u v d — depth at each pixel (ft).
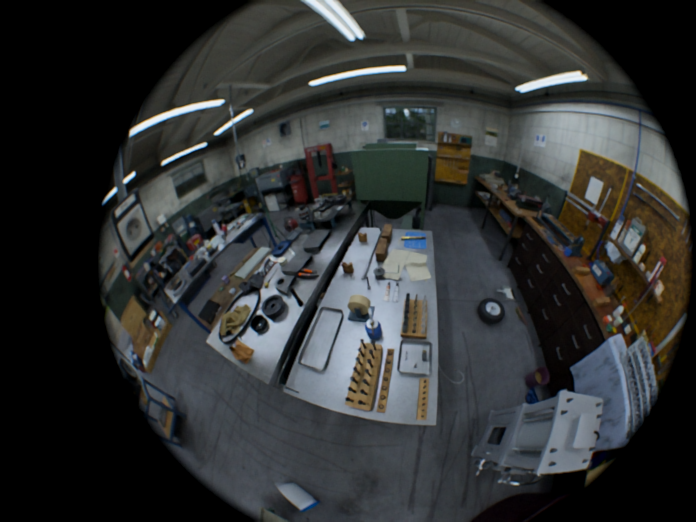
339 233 4.916
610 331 1.684
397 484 1.790
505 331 5.150
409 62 5.796
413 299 3.118
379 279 3.523
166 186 5.159
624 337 1.394
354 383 1.853
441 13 2.084
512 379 3.794
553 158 5.368
